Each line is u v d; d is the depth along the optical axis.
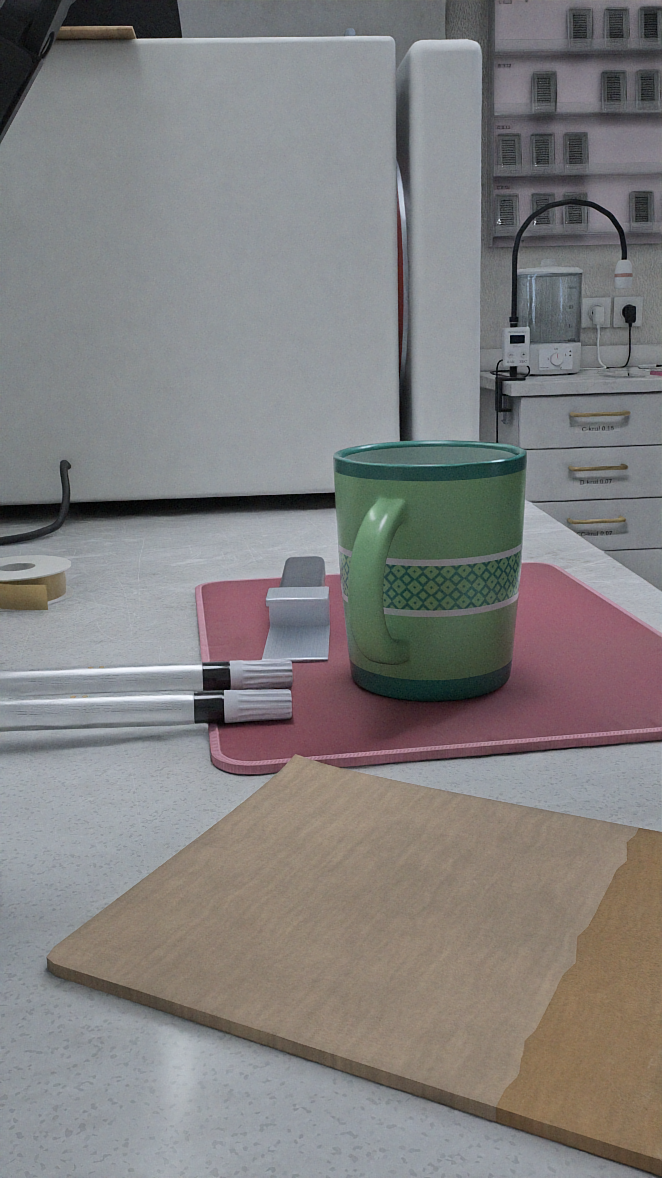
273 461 0.979
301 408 0.969
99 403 0.955
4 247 0.917
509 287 2.962
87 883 0.353
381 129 0.917
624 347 3.010
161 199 0.917
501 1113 0.244
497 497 0.471
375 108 0.912
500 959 0.299
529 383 2.530
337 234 0.935
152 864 0.364
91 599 0.707
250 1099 0.255
